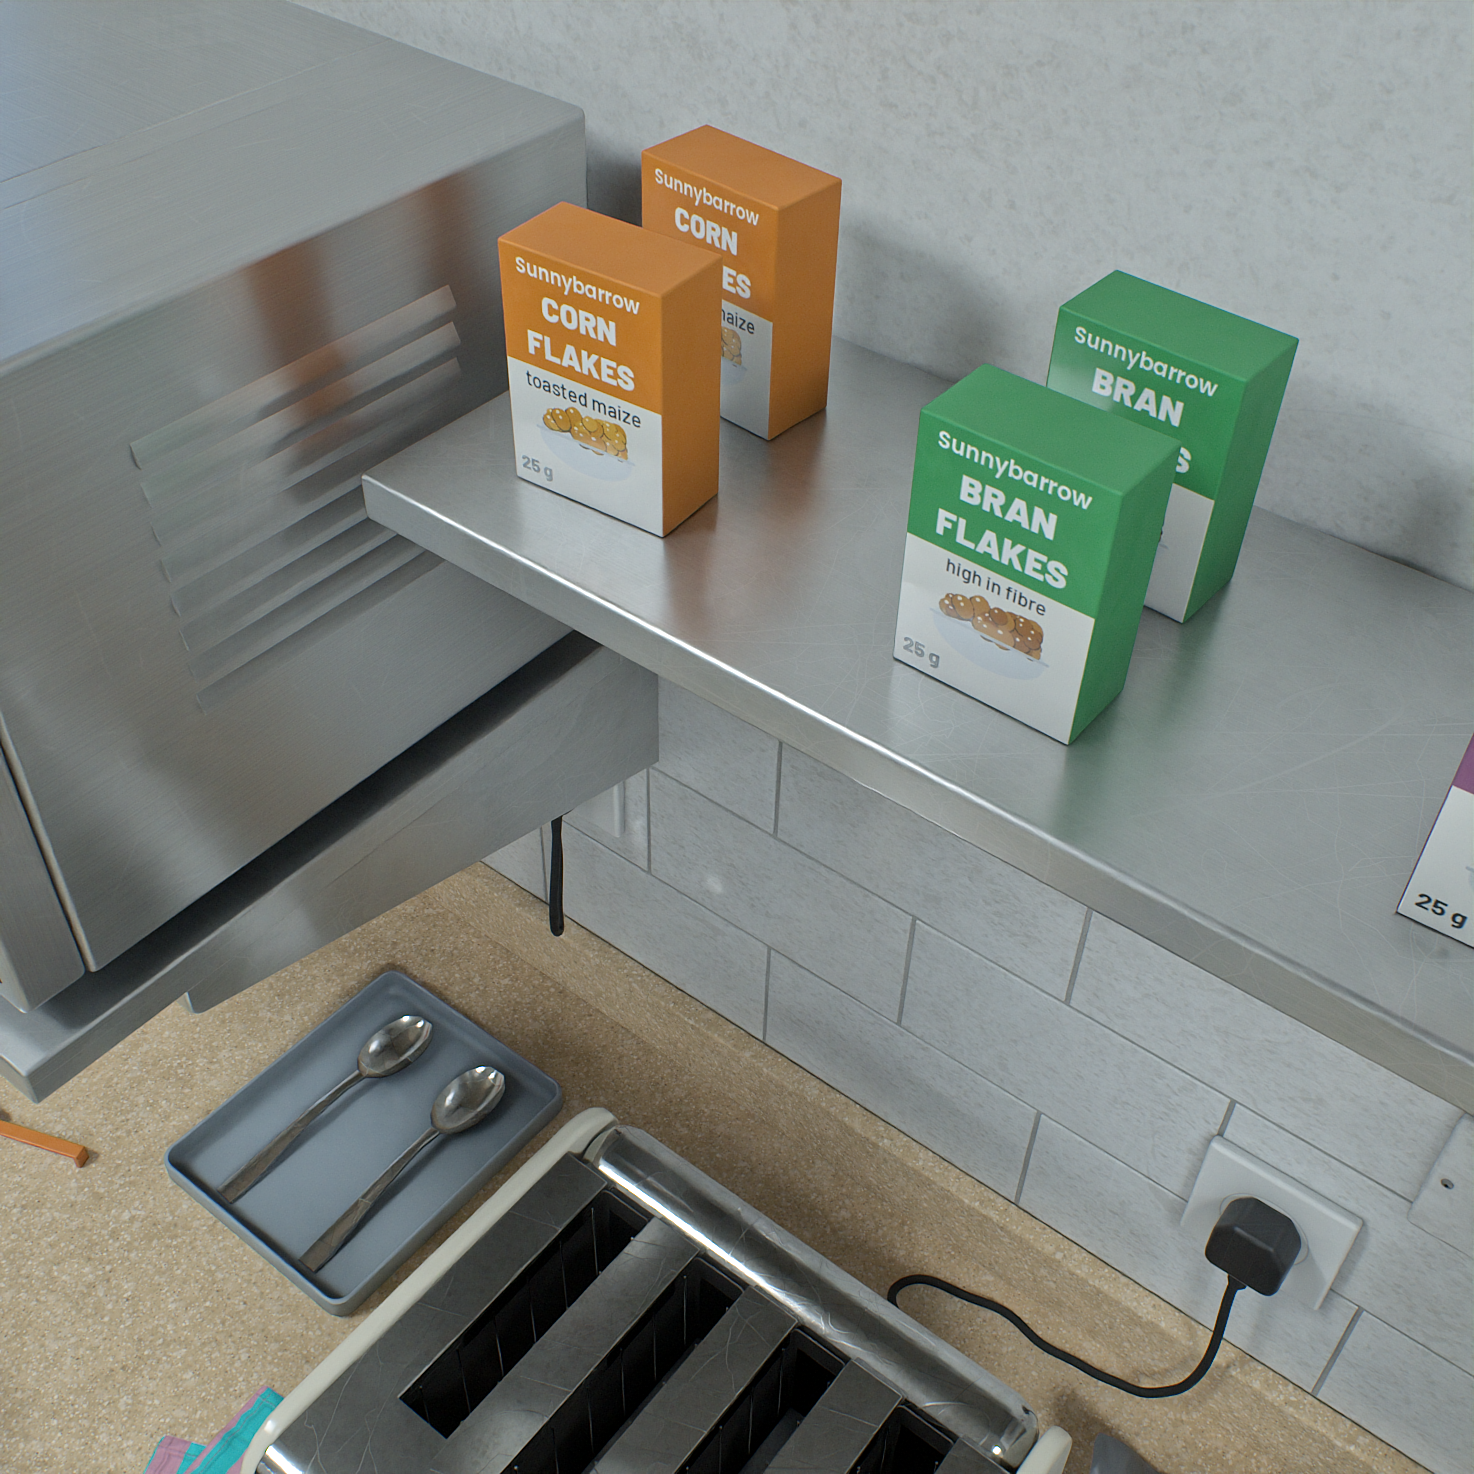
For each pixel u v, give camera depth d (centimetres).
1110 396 56.9
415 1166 111.2
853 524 63.9
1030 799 53.1
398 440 70.5
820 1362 84.0
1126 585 52.2
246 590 67.5
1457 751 55.5
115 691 64.2
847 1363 82.1
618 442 61.2
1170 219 62.3
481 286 70.8
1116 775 54.1
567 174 72.0
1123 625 53.9
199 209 62.8
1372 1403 92.4
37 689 61.2
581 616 61.1
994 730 55.5
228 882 76.1
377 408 68.8
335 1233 106.6
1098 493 48.7
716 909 107.1
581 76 76.6
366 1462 77.7
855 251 72.2
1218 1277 94.9
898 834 91.4
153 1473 95.9
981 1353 103.1
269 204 63.3
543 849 117.2
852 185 70.4
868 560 62.2
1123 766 54.4
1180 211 61.8
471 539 62.9
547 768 91.7
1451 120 54.3
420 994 120.2
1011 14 61.8
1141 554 52.0
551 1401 80.2
